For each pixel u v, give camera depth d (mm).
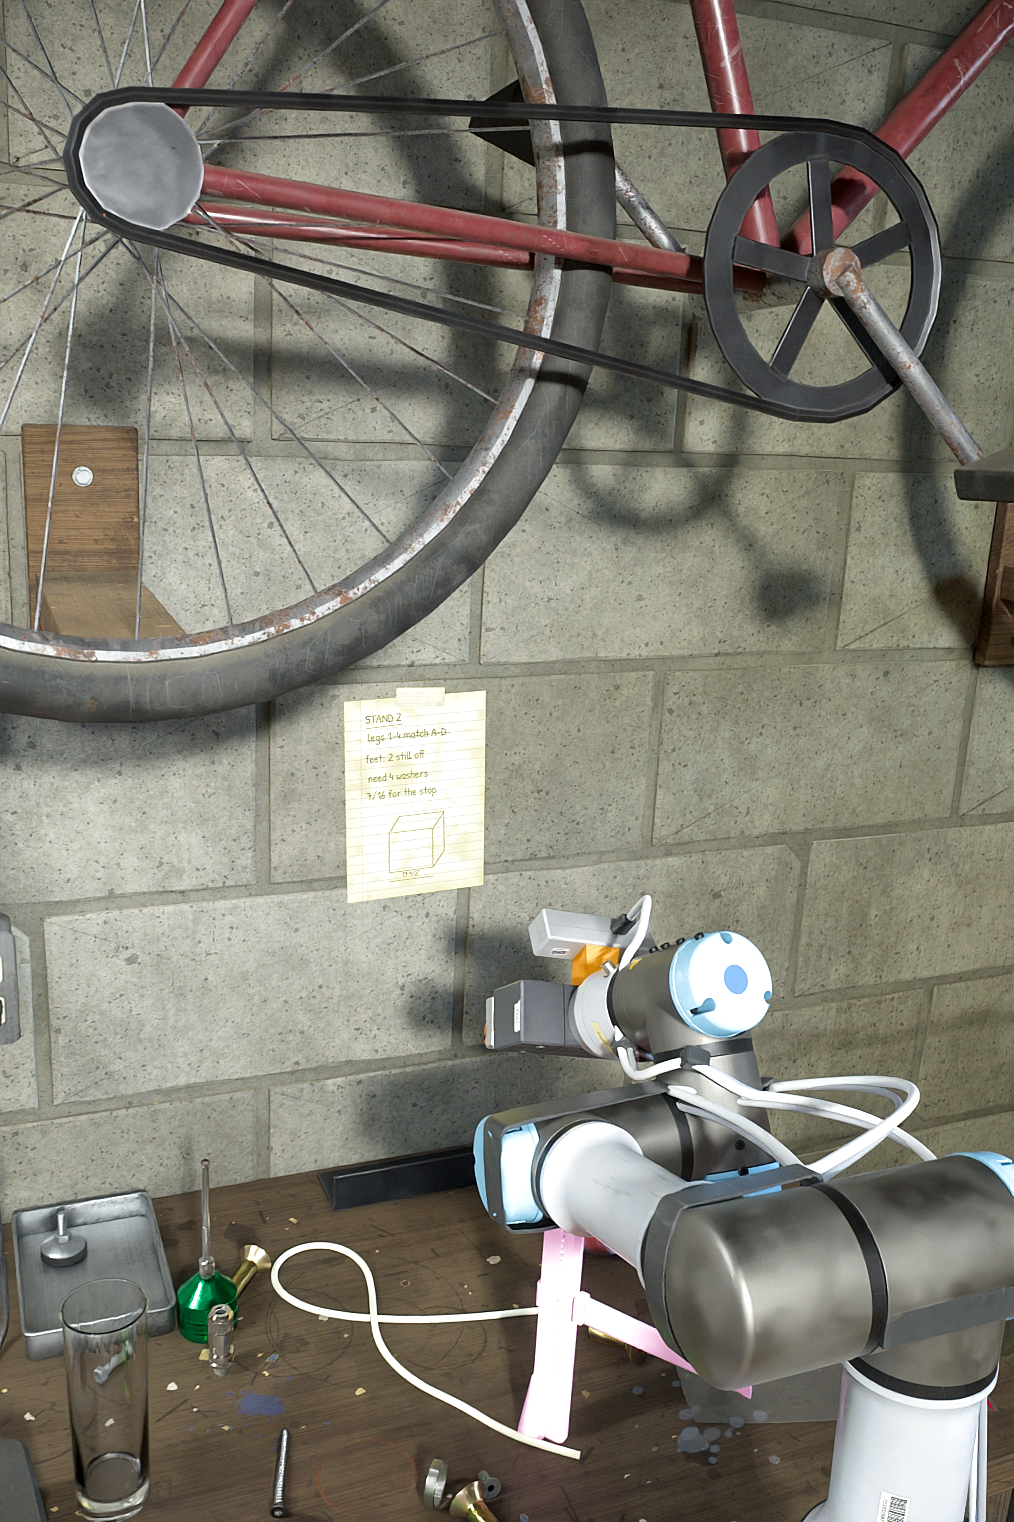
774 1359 549
